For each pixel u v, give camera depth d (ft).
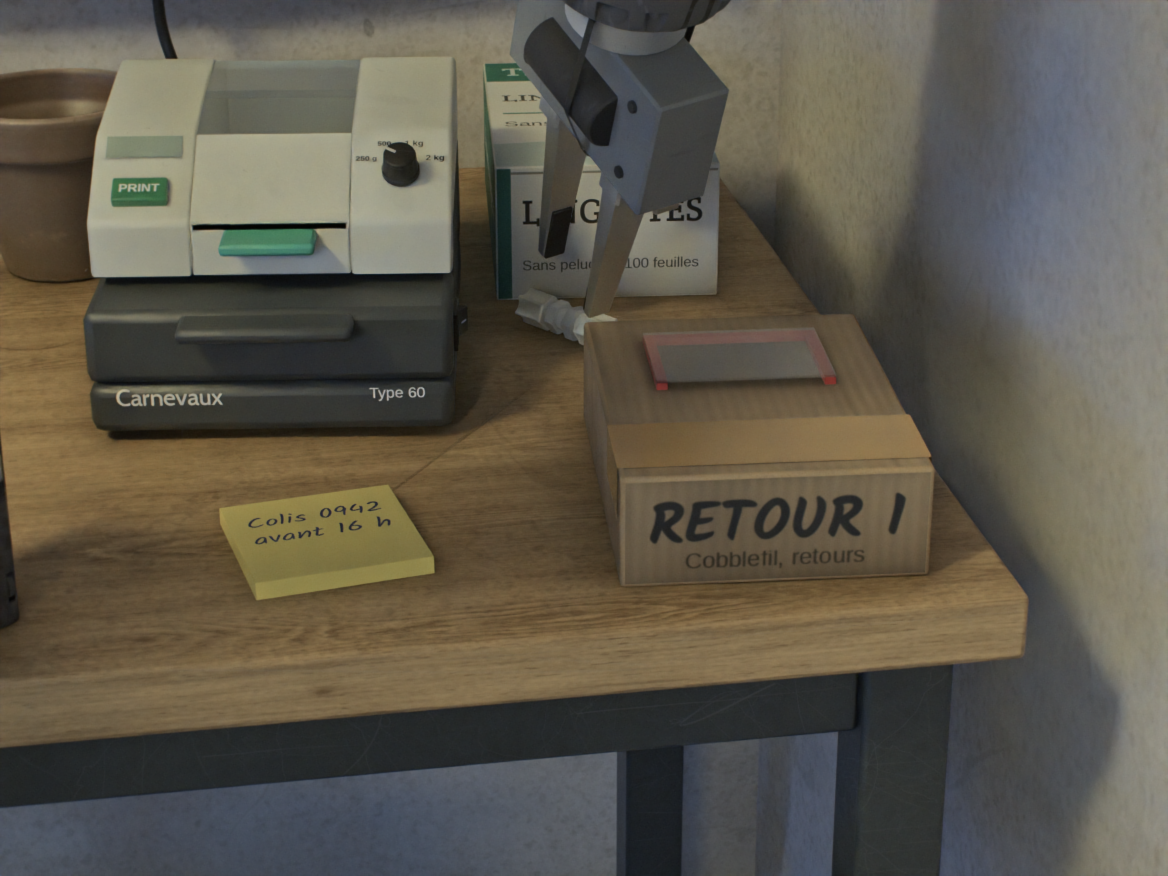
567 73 3.723
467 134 5.262
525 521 3.541
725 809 6.052
